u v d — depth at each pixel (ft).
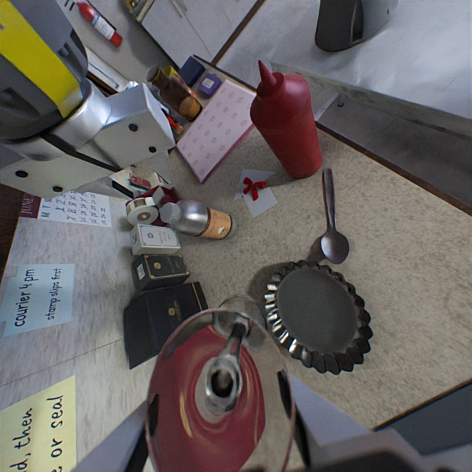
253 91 1.672
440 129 2.770
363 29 1.733
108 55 6.679
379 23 1.707
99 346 1.006
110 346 1.040
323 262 0.985
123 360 1.037
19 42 0.229
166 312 1.034
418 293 0.762
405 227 0.841
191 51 6.687
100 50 6.488
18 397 0.722
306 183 1.158
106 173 0.503
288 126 0.688
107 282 1.280
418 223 0.821
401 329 0.760
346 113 4.021
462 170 2.787
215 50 7.066
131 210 1.569
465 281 0.703
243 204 1.384
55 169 0.436
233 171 1.535
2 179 0.409
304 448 0.187
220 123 1.749
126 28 6.440
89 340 0.994
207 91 2.015
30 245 1.110
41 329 0.896
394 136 3.401
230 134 1.626
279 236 1.160
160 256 1.392
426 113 1.432
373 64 1.692
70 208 1.485
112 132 0.412
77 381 0.860
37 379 0.784
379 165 0.965
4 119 0.257
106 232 1.571
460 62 1.341
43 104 0.276
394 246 0.844
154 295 1.050
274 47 5.926
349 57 1.846
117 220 1.760
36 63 0.250
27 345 0.830
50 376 0.814
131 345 0.955
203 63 2.347
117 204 1.920
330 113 4.228
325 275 0.958
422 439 0.653
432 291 0.742
